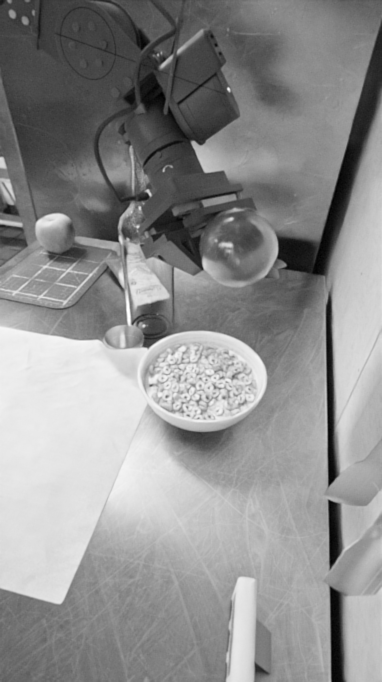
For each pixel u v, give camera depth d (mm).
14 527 384
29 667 305
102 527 390
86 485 422
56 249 786
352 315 575
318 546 388
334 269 827
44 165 879
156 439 474
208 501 417
